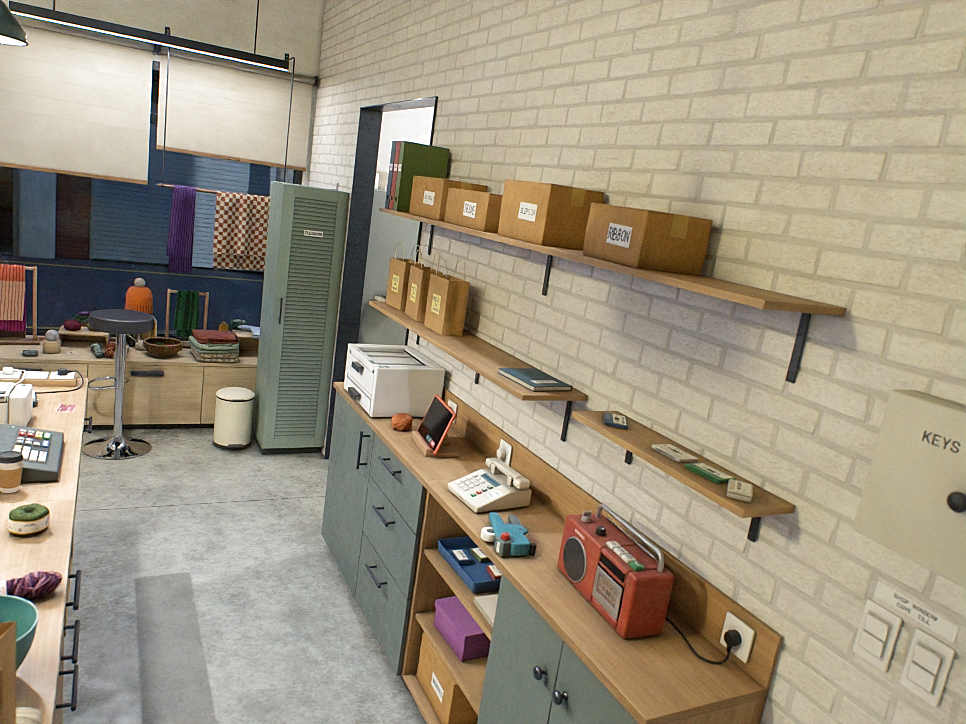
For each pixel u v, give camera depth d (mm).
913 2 1381
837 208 1511
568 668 1731
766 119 1684
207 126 5118
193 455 4648
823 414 1528
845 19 1506
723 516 1766
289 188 4413
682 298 1908
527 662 1896
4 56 4516
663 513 1953
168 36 4552
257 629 3004
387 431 2926
